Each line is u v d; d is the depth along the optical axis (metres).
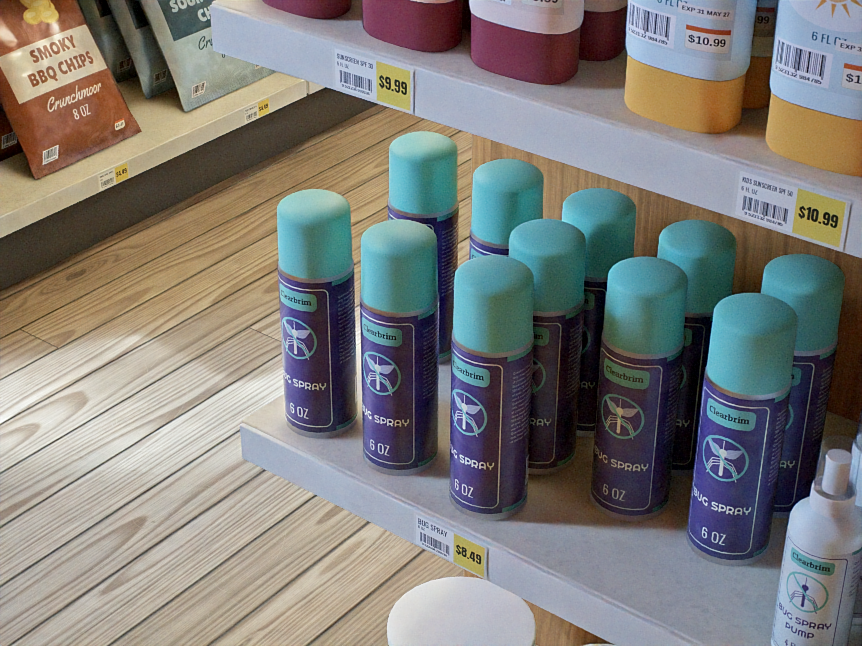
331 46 0.946
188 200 2.577
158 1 2.516
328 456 1.128
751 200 0.806
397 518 1.092
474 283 0.985
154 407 2.066
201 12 2.554
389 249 1.023
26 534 1.842
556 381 1.071
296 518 1.869
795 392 1.017
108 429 2.023
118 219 2.471
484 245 1.128
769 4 0.827
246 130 2.644
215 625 1.710
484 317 0.987
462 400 1.027
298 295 1.088
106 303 2.294
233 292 2.323
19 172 2.366
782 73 0.788
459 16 0.926
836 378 1.165
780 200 0.795
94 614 1.725
